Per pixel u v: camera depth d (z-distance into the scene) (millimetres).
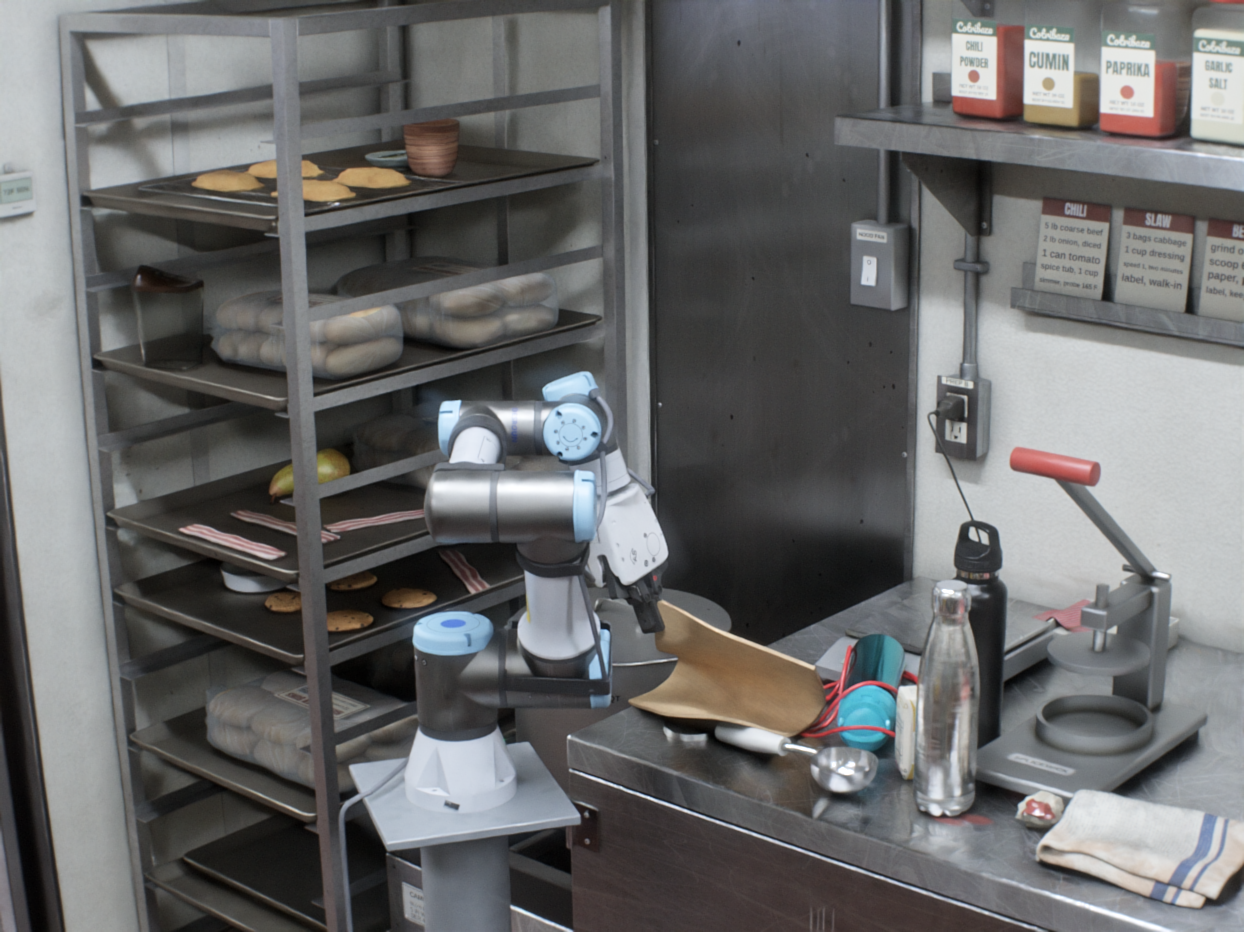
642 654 2884
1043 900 2138
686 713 2566
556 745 2933
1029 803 2268
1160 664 2503
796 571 3251
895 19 2899
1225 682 2673
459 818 2353
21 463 3125
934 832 2281
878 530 3129
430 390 3712
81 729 3300
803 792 2388
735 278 3197
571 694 2340
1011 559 2992
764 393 3212
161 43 3175
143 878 3393
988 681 2461
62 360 3149
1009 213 2861
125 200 2980
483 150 3402
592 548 2488
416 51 3542
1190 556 2797
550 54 3345
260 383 3029
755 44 3068
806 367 3148
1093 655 2411
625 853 2534
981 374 2954
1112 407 2825
